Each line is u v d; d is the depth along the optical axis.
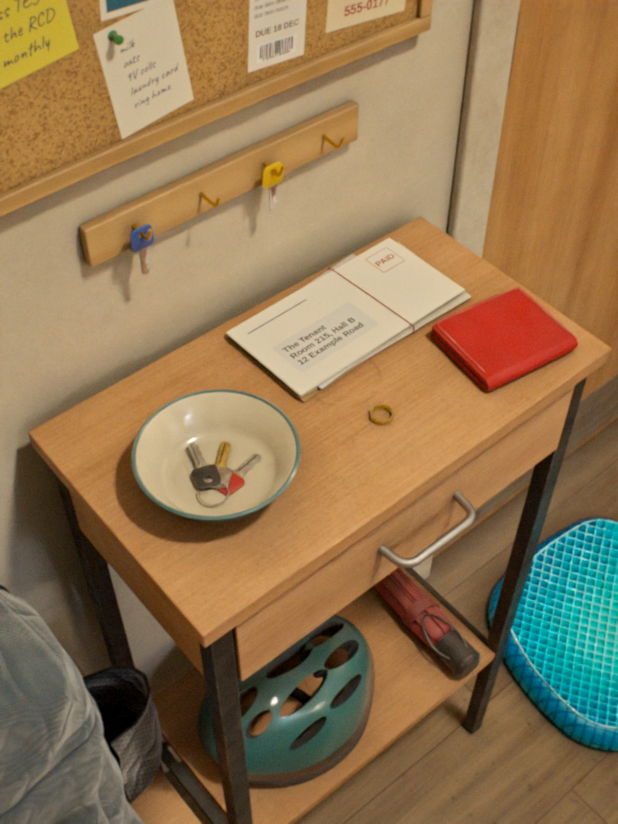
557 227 1.402
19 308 0.852
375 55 0.953
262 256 1.021
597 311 1.665
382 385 0.960
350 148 1.010
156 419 0.882
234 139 0.900
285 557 0.834
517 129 1.193
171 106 0.815
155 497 0.823
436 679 1.397
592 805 1.541
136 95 0.785
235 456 0.895
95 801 0.906
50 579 1.106
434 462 0.899
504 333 0.981
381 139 1.034
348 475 0.890
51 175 0.775
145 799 1.090
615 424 2.057
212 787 1.295
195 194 0.892
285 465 0.864
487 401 0.947
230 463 0.889
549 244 1.416
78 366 0.941
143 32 0.754
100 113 0.776
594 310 1.655
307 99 0.930
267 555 0.835
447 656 1.379
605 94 1.278
